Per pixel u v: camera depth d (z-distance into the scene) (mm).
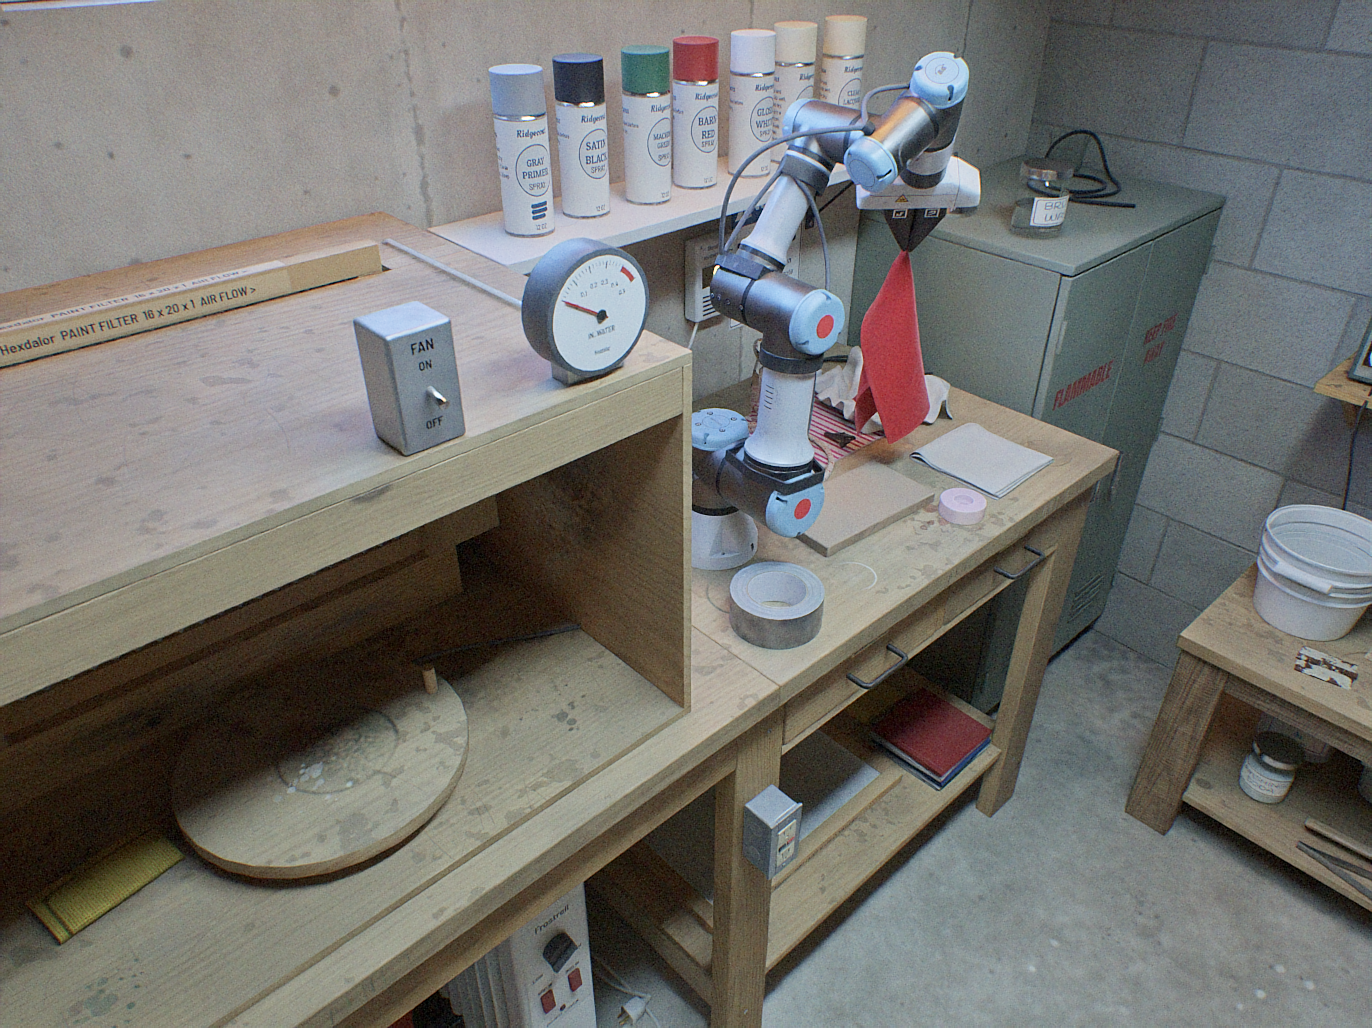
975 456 1697
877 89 1176
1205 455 2283
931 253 1902
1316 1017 1811
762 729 1300
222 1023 882
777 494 1268
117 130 1071
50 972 914
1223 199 2031
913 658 2363
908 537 1507
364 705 1136
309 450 786
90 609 652
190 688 1147
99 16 1021
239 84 1132
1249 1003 1831
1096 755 2320
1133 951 1913
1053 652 2484
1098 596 2549
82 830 1043
